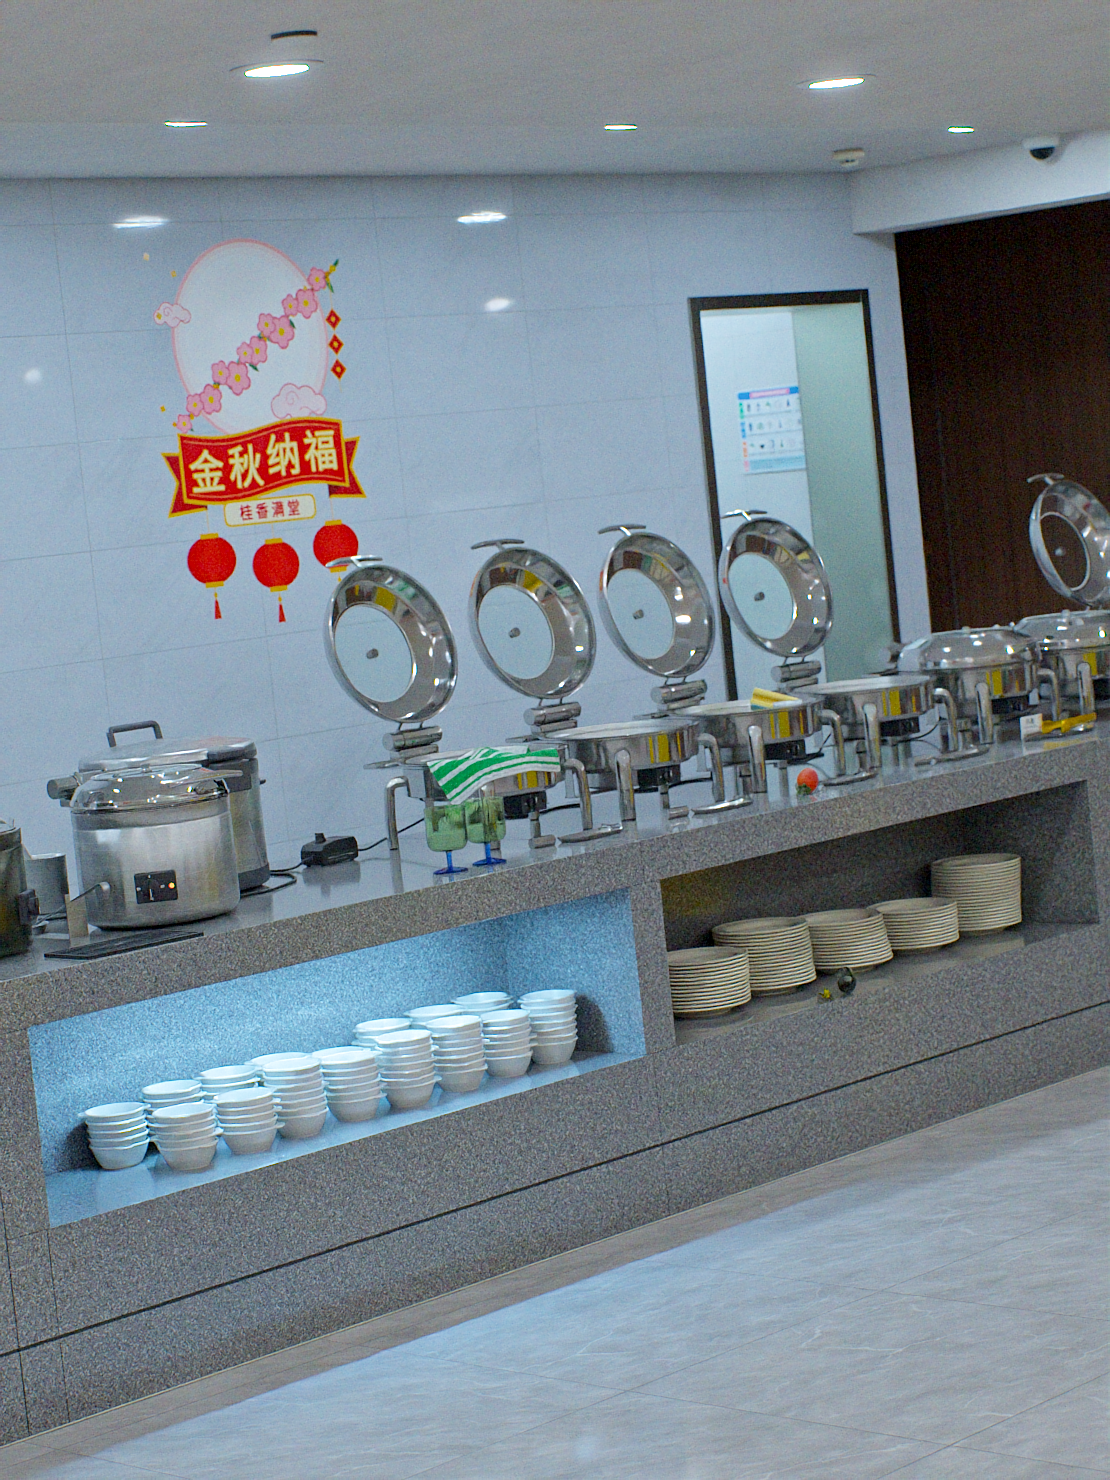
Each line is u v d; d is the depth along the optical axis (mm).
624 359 10591
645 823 8226
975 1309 6807
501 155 9610
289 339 9573
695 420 10830
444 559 10004
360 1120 7416
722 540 10897
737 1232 7700
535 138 9230
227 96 6126
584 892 7726
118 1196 6851
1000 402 13276
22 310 8894
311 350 9633
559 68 6215
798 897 8971
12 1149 6544
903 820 8586
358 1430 6384
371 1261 7225
